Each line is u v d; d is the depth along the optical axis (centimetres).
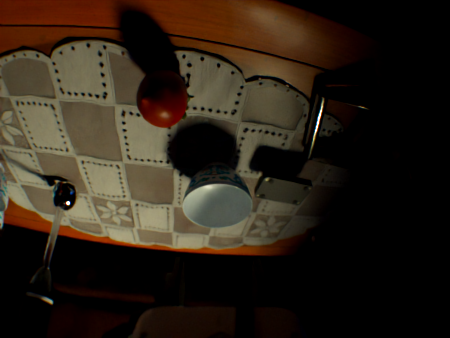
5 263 101.7
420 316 103.7
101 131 36.4
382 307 85.5
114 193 47.1
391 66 30.0
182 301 19.0
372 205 56.9
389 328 109.1
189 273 94.4
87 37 25.8
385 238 96.4
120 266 89.2
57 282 78.1
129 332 13.8
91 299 80.3
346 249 76.1
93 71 28.8
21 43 24.6
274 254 73.4
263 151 40.9
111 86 30.6
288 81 32.0
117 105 32.9
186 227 58.8
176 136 37.7
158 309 13.1
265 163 43.1
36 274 34.4
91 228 57.8
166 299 16.2
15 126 33.4
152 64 29.0
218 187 45.2
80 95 31.0
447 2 66.4
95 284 82.3
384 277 85.8
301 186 41.5
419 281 107.9
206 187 44.7
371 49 28.4
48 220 55.0
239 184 37.1
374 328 101.4
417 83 31.8
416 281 106.9
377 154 43.2
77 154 39.1
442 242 110.4
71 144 37.3
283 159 43.0
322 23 26.4
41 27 23.9
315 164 44.4
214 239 63.9
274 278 100.0
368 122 37.5
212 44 28.1
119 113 33.9
